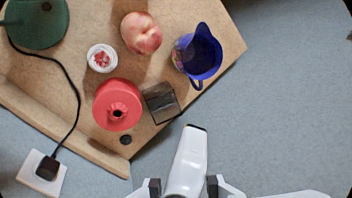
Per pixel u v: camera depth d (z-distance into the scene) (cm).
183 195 14.1
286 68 40.2
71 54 37.8
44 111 39.1
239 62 54.8
